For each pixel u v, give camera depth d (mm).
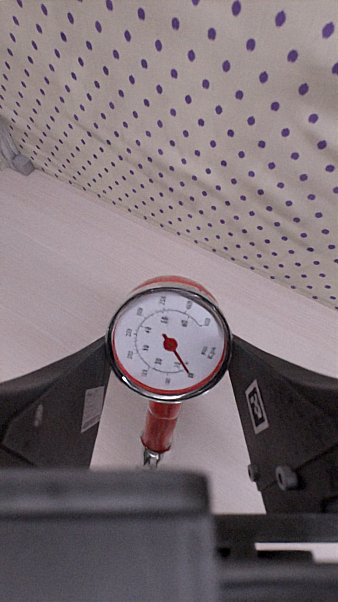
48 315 285
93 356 110
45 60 230
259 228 253
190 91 187
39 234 333
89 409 107
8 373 259
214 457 229
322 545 205
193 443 233
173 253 322
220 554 66
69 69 225
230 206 250
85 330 278
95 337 275
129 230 337
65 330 278
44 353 267
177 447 232
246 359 109
